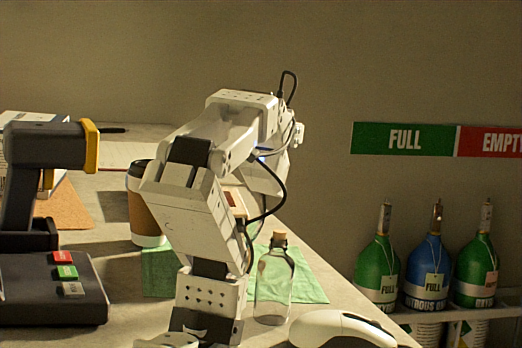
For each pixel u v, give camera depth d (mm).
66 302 898
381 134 2192
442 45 2193
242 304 754
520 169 2354
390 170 2231
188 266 766
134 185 1153
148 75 1985
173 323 746
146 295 1014
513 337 2476
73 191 1395
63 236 1188
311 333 892
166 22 1969
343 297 1070
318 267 1168
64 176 1462
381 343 897
